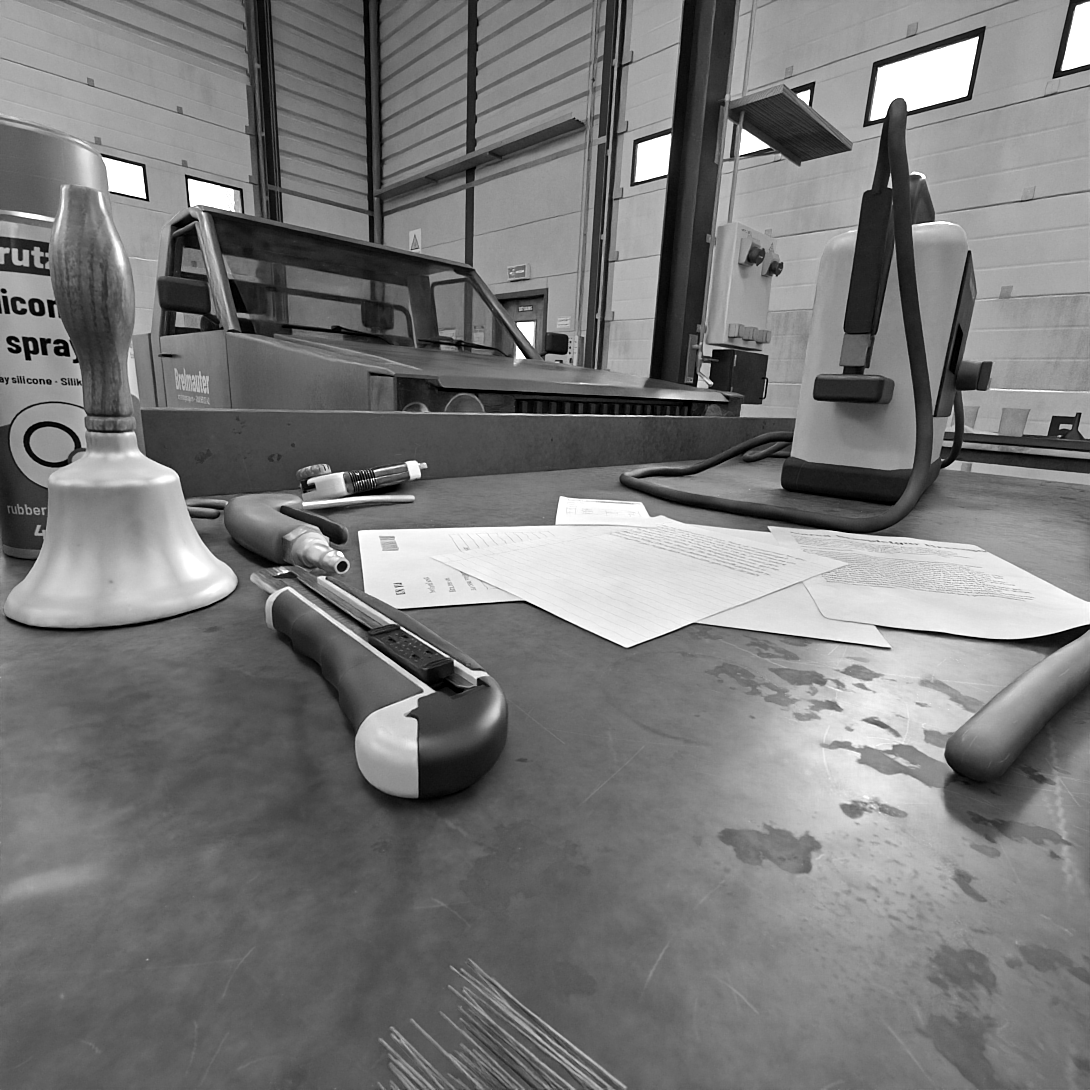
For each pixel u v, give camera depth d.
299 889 0.115
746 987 0.101
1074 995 0.102
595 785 0.150
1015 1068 0.090
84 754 0.152
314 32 7.924
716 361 3.333
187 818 0.132
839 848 0.133
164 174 7.108
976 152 3.804
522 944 0.106
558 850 0.128
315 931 0.107
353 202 8.737
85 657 0.202
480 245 7.477
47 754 0.151
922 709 0.197
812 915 0.115
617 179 5.793
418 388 1.560
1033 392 3.766
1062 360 3.647
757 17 4.651
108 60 6.560
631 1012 0.095
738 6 2.879
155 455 0.450
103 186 0.293
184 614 0.243
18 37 6.063
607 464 0.815
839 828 0.140
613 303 6.036
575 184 6.254
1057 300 3.624
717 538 0.416
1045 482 0.901
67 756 0.151
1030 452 2.518
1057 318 3.636
